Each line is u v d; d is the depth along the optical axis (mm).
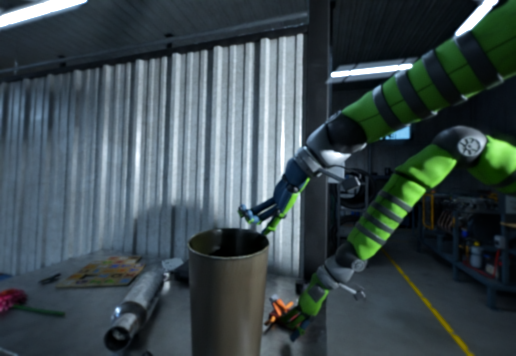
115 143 1439
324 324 716
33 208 1658
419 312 2360
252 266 473
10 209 1736
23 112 1700
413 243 4977
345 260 594
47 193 1612
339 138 396
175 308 784
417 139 7335
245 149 1173
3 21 4427
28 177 1677
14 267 1667
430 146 557
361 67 6401
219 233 696
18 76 1733
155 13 4454
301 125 1096
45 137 1617
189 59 1295
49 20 4730
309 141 422
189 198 1270
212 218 1201
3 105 1784
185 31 4974
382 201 576
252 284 480
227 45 1219
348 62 6131
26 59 6358
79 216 1508
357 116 373
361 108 364
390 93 328
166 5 4238
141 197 1370
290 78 1123
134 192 1363
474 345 1900
